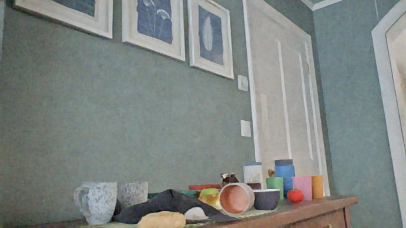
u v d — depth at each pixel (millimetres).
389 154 2534
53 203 964
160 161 1311
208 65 1646
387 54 2617
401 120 2546
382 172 2549
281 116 2235
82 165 1053
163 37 1430
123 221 780
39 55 1005
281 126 2210
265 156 1958
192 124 1497
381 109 2608
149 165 1264
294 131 2329
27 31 989
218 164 1595
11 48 945
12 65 940
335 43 2902
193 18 1595
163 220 626
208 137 1570
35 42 1002
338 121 2803
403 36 4891
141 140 1254
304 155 2419
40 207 934
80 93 1090
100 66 1168
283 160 1464
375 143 2604
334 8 2947
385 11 2679
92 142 1094
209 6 1740
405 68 6436
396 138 2505
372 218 2552
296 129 2387
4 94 911
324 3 2998
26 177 919
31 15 1006
